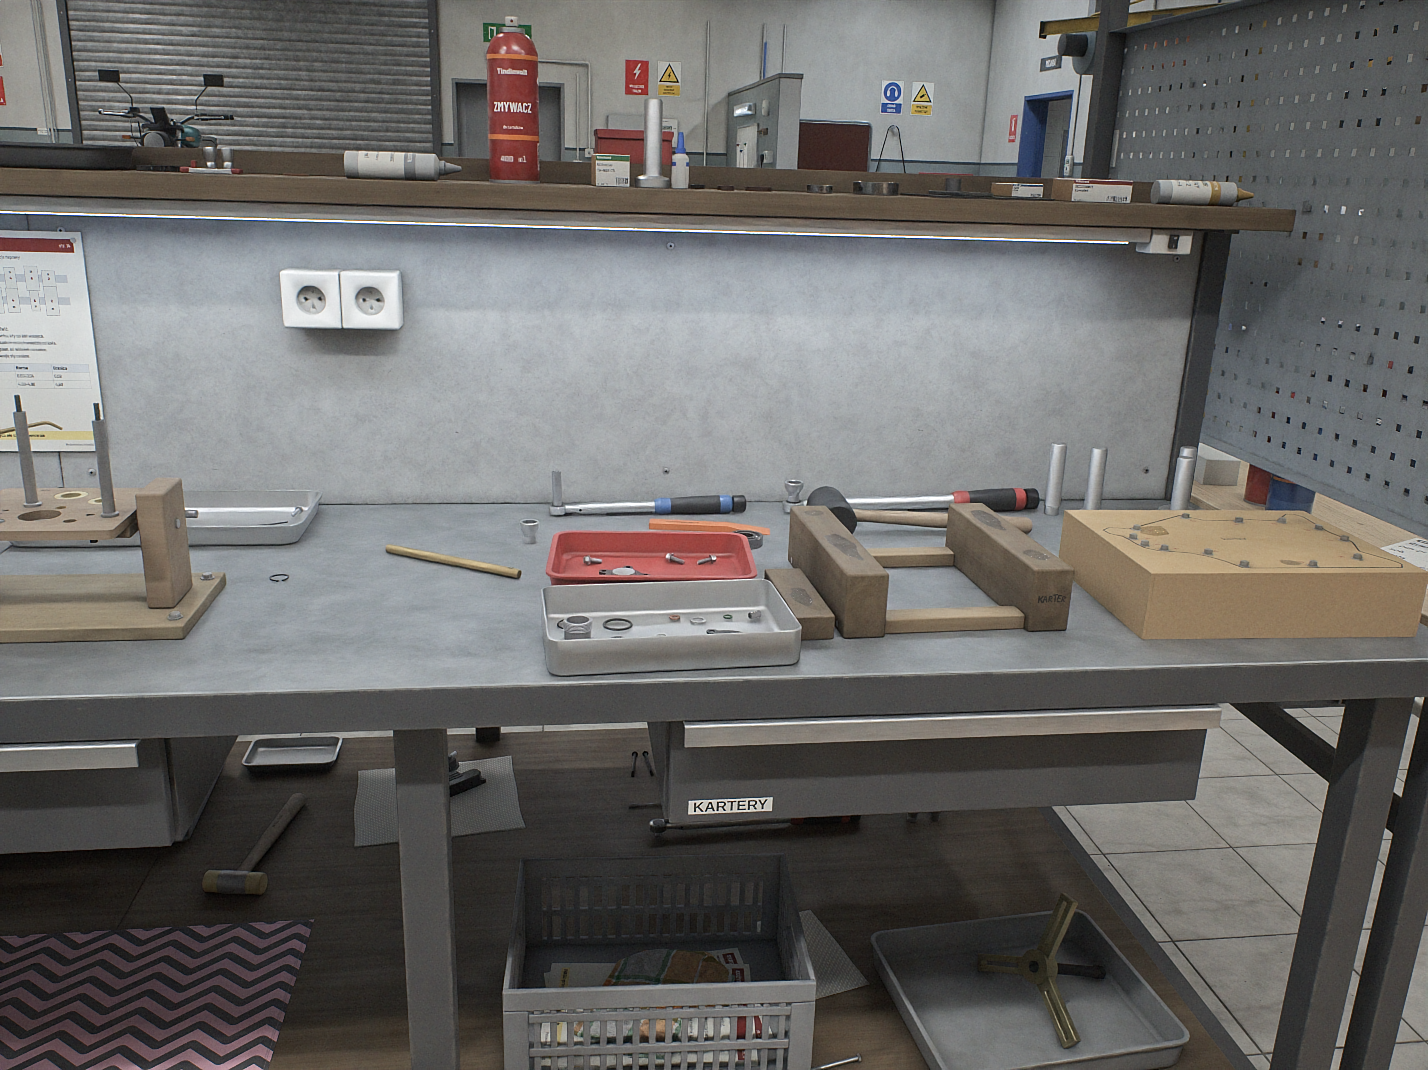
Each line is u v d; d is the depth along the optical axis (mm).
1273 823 2675
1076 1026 1686
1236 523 1487
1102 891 2068
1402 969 1491
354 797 2230
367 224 1600
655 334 1698
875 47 10312
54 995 1681
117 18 9410
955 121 10596
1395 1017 1514
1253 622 1316
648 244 1660
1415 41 1482
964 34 10384
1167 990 1774
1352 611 1325
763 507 1770
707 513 1726
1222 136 1908
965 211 1549
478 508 1714
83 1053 1576
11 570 1399
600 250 1653
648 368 1712
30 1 9110
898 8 10242
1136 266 1768
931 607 1383
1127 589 1343
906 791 1271
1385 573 1315
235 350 1625
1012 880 2039
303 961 1771
